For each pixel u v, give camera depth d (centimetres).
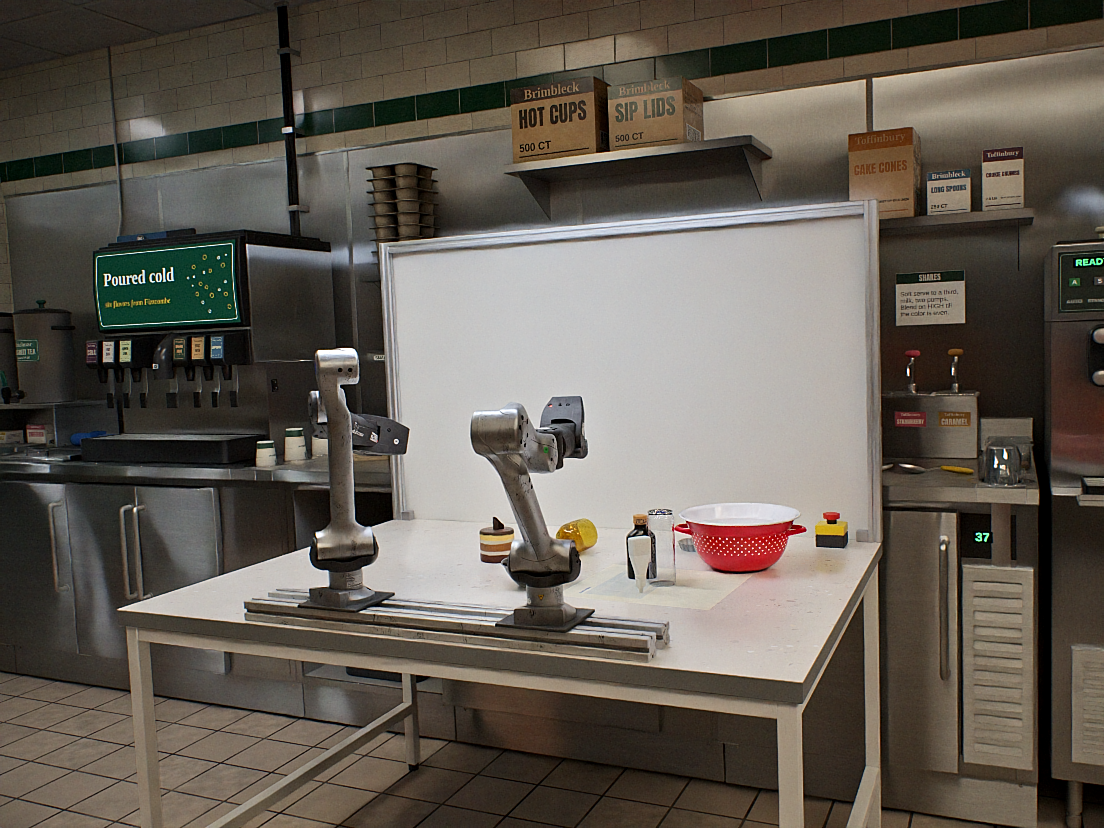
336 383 181.4
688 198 351.5
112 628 378.5
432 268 292.9
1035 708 249.0
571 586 213.3
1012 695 249.1
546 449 165.0
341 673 347.7
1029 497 239.8
